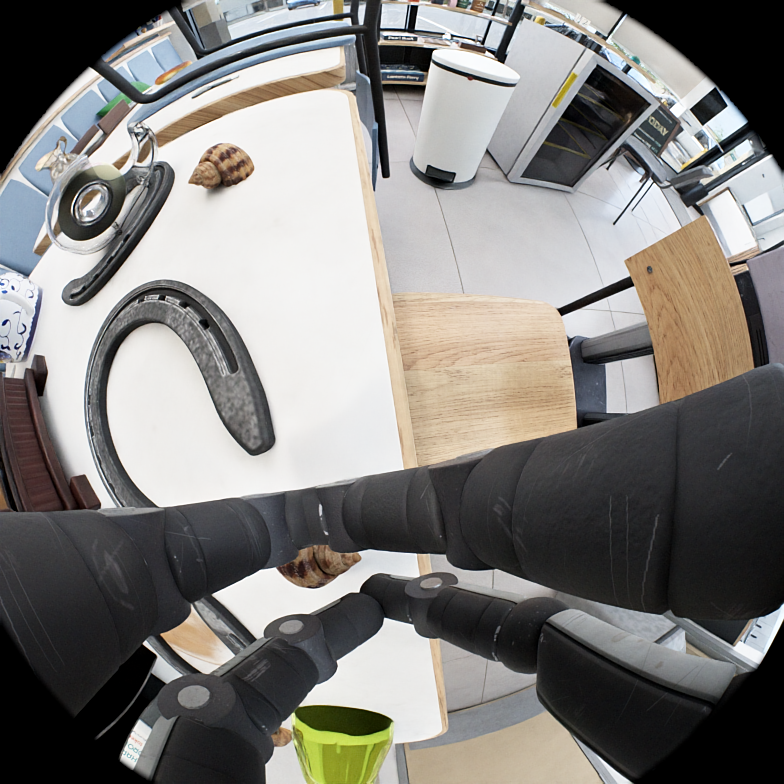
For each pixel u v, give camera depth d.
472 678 0.847
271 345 0.098
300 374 0.098
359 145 0.103
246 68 0.096
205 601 0.084
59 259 0.079
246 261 0.097
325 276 0.100
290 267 0.099
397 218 0.863
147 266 0.092
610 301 0.931
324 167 0.101
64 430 0.083
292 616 0.052
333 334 0.099
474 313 0.404
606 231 0.952
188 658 0.086
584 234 0.933
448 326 0.400
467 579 0.853
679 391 0.214
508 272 0.889
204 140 0.094
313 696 0.093
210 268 0.096
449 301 0.401
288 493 0.059
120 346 0.091
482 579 0.858
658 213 1.044
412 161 0.861
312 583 0.074
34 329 0.072
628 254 0.962
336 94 0.102
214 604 0.087
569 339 0.782
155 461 0.092
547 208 0.920
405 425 0.102
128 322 0.084
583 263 0.924
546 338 0.413
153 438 0.092
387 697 0.096
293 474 0.097
